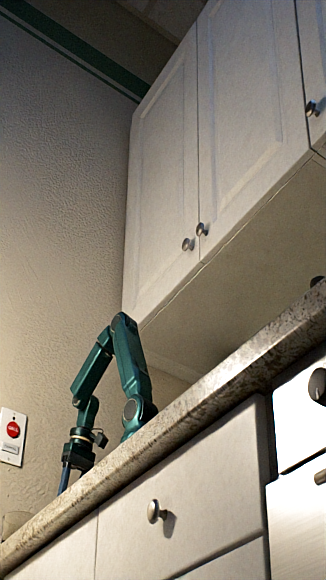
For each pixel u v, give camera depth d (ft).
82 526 4.186
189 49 7.017
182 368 6.921
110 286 7.020
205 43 6.714
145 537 3.520
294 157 4.884
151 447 3.516
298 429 2.739
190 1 8.911
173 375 7.026
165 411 3.447
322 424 2.631
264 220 5.295
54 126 7.425
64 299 6.614
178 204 6.312
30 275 6.489
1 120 7.018
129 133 8.104
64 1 8.320
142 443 3.568
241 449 3.014
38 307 6.403
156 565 3.365
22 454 5.748
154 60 8.939
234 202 5.441
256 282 5.861
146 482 3.655
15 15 7.727
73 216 7.090
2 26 7.541
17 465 5.666
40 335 6.298
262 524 2.775
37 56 7.685
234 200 5.499
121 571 3.642
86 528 4.132
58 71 7.792
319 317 2.643
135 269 6.792
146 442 3.534
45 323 6.380
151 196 6.896
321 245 5.490
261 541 2.750
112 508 3.911
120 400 6.545
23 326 6.229
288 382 2.866
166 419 3.418
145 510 3.589
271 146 5.195
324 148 4.759
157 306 6.167
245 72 5.855
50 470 5.841
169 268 6.183
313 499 2.572
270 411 3.011
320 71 4.889
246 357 2.964
